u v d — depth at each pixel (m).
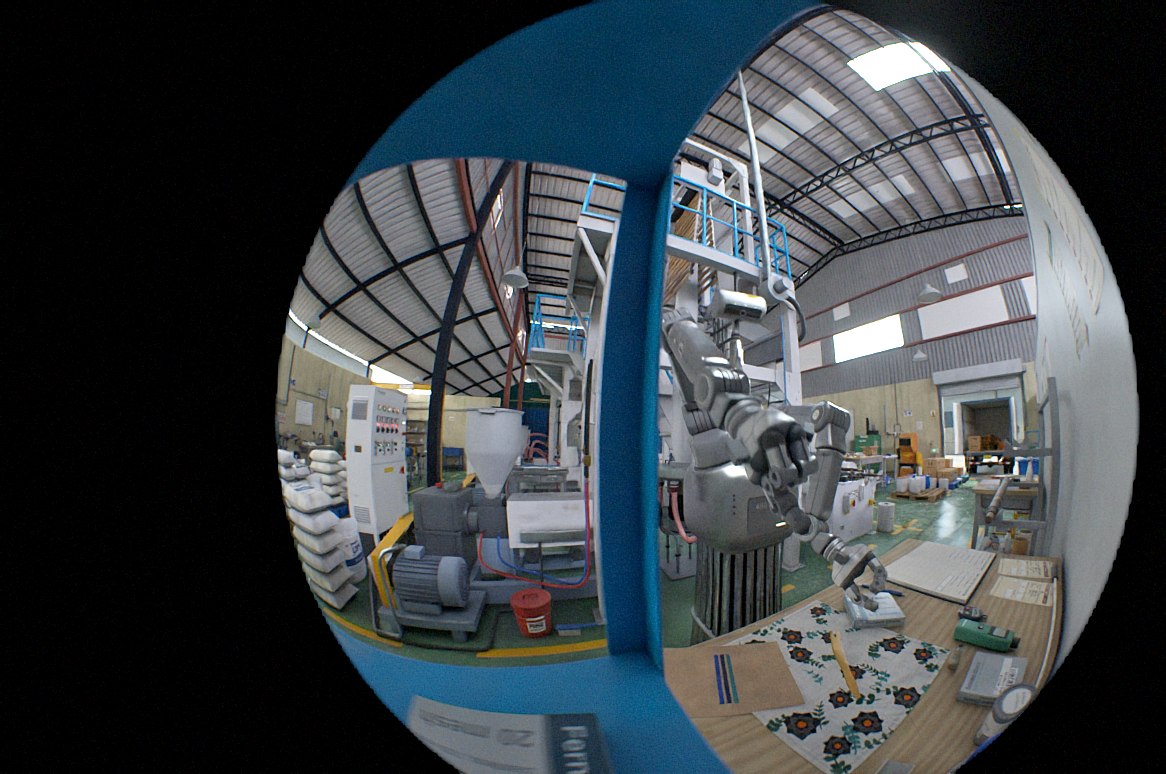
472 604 1.277
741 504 0.807
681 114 0.151
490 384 13.772
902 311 8.379
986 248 5.379
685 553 3.020
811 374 12.364
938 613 0.452
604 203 8.141
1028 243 4.078
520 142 0.148
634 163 0.200
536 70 0.080
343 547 0.897
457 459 8.255
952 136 3.258
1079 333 0.292
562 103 0.121
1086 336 0.245
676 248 2.160
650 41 0.079
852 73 2.751
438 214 2.887
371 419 1.464
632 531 0.210
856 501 3.226
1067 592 0.242
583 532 2.024
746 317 1.034
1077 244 0.136
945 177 4.832
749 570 0.850
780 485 0.283
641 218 0.231
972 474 7.214
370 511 1.371
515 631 1.317
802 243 10.704
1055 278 0.373
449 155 0.126
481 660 0.955
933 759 0.101
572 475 4.603
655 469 0.189
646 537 0.200
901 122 3.688
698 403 0.440
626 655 0.188
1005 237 4.746
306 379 1.904
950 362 7.054
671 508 2.616
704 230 2.322
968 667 0.254
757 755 0.210
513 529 1.795
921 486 5.109
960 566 0.620
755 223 9.579
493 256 5.738
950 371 6.691
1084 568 0.179
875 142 4.740
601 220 1.863
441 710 0.058
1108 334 0.124
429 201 2.501
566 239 9.218
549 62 0.077
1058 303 0.425
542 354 3.833
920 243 7.493
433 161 1.844
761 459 0.318
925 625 0.426
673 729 0.115
